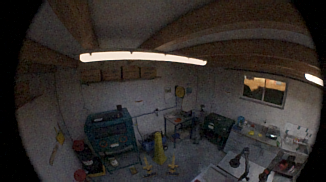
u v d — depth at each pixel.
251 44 0.537
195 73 3.178
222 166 1.009
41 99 0.459
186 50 1.223
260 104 1.589
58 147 0.578
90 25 0.331
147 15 0.431
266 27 0.156
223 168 0.966
